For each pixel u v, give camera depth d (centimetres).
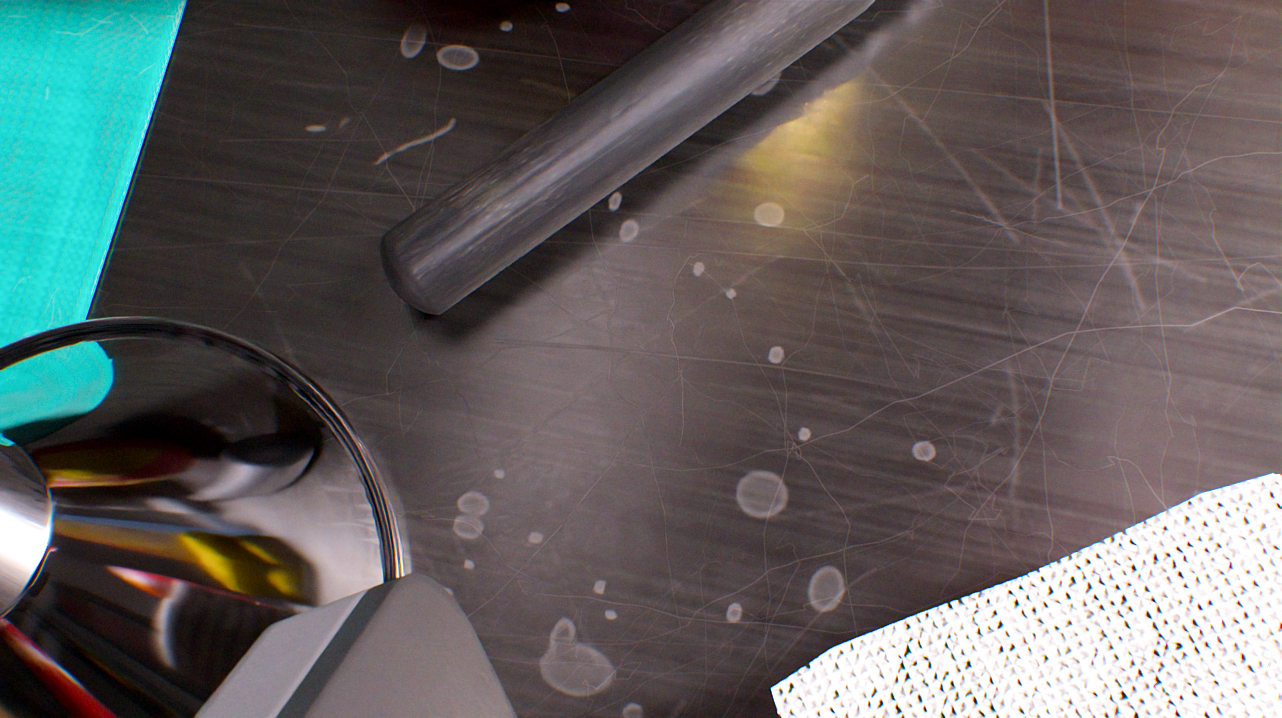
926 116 29.1
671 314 28.5
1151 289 27.5
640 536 27.3
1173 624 21.9
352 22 31.2
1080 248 27.9
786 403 27.7
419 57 30.8
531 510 27.6
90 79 31.3
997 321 27.7
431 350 28.8
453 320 28.9
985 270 28.0
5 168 30.9
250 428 26.9
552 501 27.6
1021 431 27.0
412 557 27.6
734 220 28.9
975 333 27.7
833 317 28.1
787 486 27.2
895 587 26.5
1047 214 28.2
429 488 28.0
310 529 26.5
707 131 29.5
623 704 26.4
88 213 30.4
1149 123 28.5
